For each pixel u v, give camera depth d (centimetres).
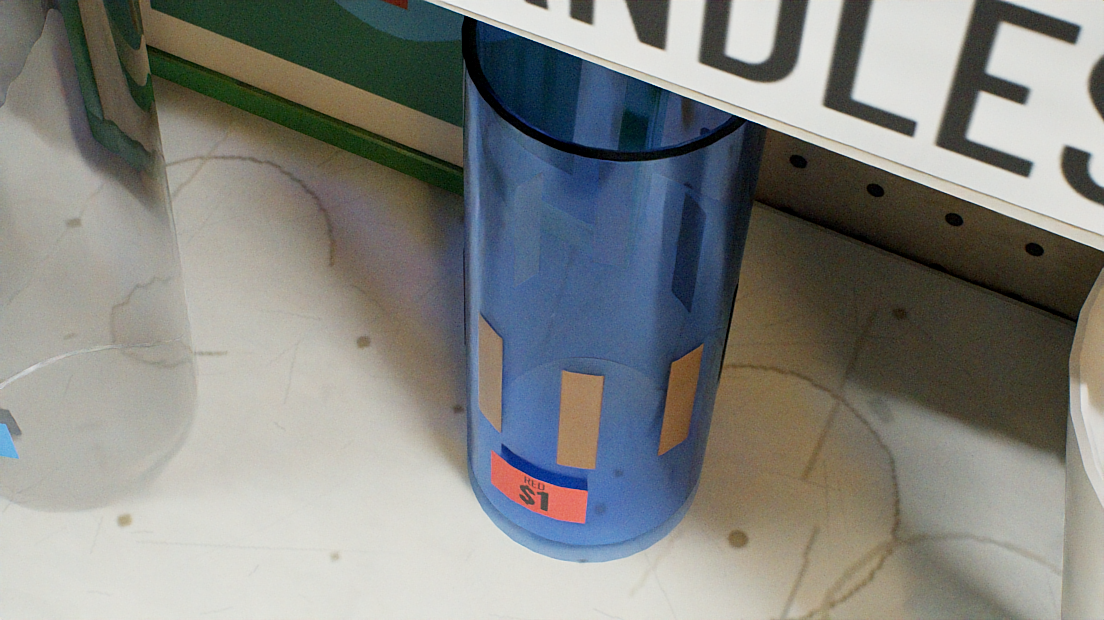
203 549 50.0
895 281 56.1
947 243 55.8
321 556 50.0
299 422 52.5
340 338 54.2
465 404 53.0
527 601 49.4
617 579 49.9
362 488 51.3
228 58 58.0
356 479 51.5
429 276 55.7
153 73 59.6
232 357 53.7
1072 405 29.6
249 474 51.4
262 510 50.8
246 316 54.6
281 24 55.8
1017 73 16.5
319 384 53.3
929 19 16.4
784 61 17.6
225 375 53.3
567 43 18.8
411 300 55.1
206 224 56.5
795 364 54.2
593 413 43.8
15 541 50.0
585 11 18.4
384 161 57.6
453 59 53.6
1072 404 29.6
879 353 54.5
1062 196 17.4
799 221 57.3
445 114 55.4
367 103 56.6
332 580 49.6
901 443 52.7
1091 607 31.8
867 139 18.0
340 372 53.5
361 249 56.2
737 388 53.6
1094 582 30.9
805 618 49.4
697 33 17.9
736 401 53.4
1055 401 53.7
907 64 17.0
